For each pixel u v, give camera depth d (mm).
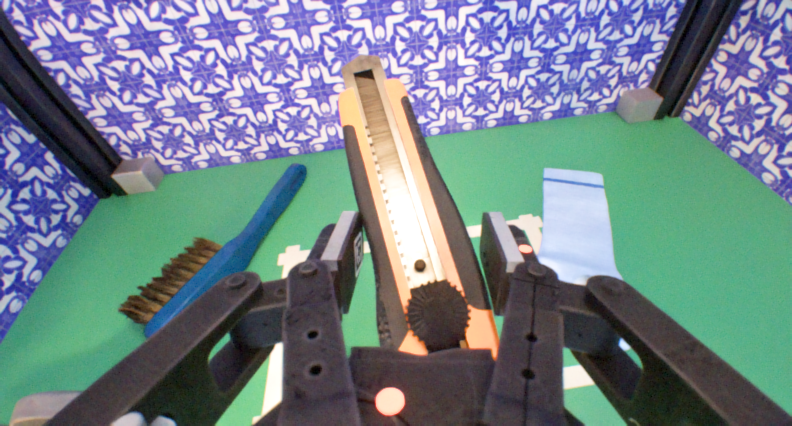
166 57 393
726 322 293
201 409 77
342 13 384
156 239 415
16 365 316
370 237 132
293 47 403
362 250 142
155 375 67
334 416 52
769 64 375
